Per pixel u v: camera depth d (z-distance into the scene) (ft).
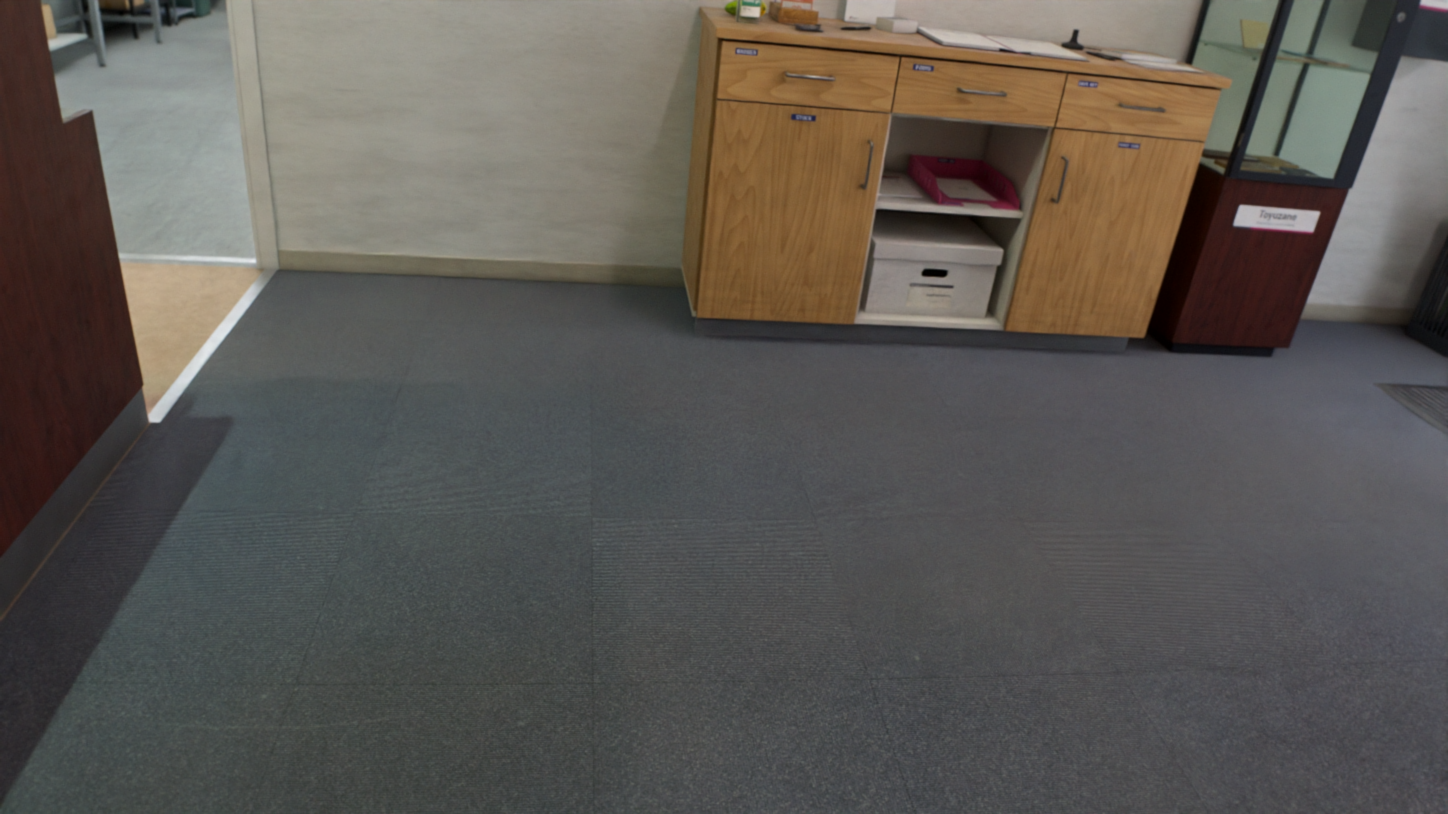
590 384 8.757
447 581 6.195
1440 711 5.975
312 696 5.232
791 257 9.442
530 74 9.770
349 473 7.142
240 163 13.617
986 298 10.147
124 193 12.071
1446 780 5.452
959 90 8.798
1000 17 10.058
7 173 5.379
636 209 10.580
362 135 9.847
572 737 5.182
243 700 5.150
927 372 9.695
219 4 26.641
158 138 14.376
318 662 5.458
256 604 5.816
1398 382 10.757
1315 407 9.911
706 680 5.659
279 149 9.805
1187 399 9.758
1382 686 6.145
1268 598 6.890
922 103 8.872
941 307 10.132
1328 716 5.856
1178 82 9.037
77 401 6.296
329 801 4.658
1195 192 10.263
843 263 9.539
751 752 5.215
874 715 5.542
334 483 7.011
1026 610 6.519
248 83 9.428
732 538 6.918
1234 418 9.479
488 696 5.375
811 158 8.996
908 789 5.092
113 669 5.229
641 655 5.788
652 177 10.433
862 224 9.368
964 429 8.712
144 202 11.843
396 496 6.951
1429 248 12.049
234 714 5.059
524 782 4.890
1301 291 10.524
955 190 10.079
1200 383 10.146
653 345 9.611
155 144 14.086
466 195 10.277
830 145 8.958
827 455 8.070
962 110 8.947
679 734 5.277
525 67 9.732
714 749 5.208
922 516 7.406
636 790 4.919
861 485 7.711
